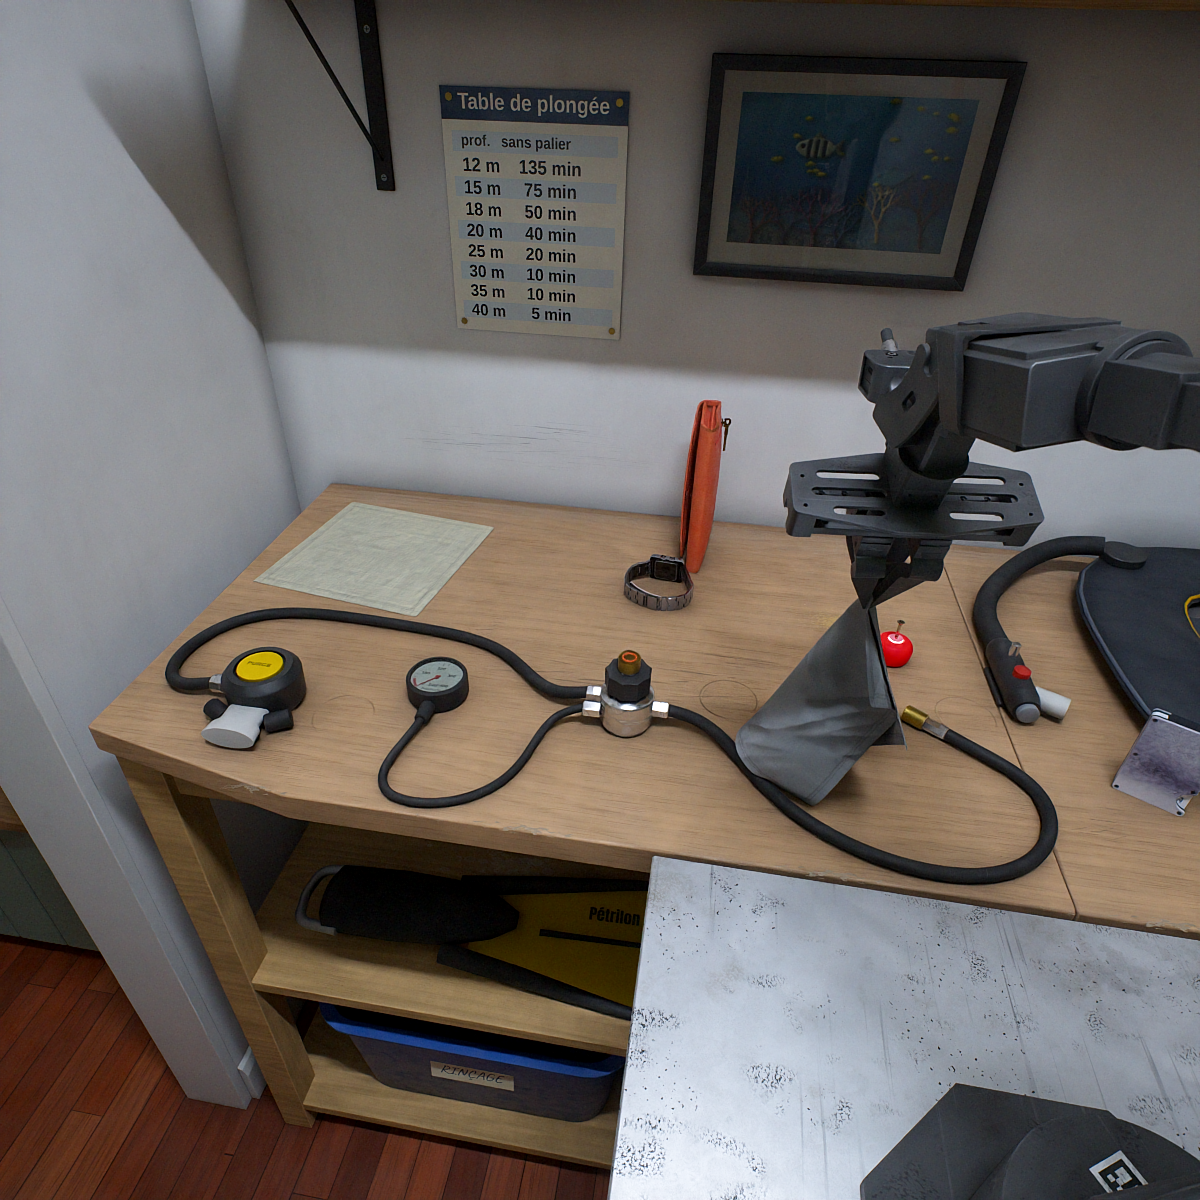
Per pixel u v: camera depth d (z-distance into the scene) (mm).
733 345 961
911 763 722
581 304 960
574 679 808
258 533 1095
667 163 862
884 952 537
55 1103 1243
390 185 917
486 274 958
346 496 1127
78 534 777
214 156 915
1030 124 792
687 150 852
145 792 788
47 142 693
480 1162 1192
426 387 1057
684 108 831
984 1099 453
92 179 746
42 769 806
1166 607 880
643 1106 454
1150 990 519
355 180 924
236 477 1029
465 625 879
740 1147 438
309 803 673
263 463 1088
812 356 953
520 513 1099
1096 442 313
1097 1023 500
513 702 776
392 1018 1284
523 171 887
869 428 992
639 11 791
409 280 979
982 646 872
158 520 889
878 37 772
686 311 947
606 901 1085
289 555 990
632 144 857
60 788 820
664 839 644
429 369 1041
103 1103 1245
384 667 816
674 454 1054
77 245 737
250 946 974
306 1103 1180
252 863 1179
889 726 614
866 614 555
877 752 732
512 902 1080
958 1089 457
